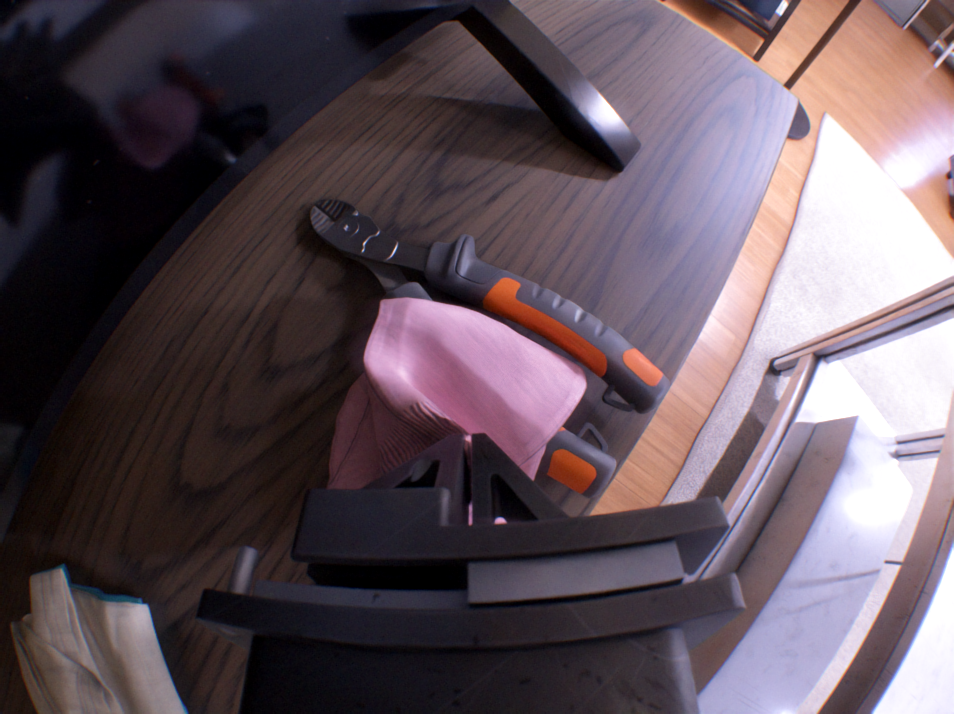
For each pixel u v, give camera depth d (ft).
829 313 2.709
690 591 0.208
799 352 2.231
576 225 0.736
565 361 0.607
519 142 0.775
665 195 0.771
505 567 0.244
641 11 0.945
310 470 0.606
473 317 0.574
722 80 0.893
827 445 1.740
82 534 0.532
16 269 0.263
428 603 0.245
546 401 0.553
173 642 0.507
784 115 0.889
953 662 0.514
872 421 1.981
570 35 0.880
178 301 0.654
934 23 5.000
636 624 0.199
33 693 0.342
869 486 1.543
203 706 0.480
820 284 2.764
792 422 1.955
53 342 0.352
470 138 0.770
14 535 0.502
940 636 0.543
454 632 0.207
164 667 0.450
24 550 0.498
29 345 0.318
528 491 0.371
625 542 0.240
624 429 0.653
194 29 0.291
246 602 0.219
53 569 0.489
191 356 0.633
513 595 0.229
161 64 0.289
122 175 0.334
